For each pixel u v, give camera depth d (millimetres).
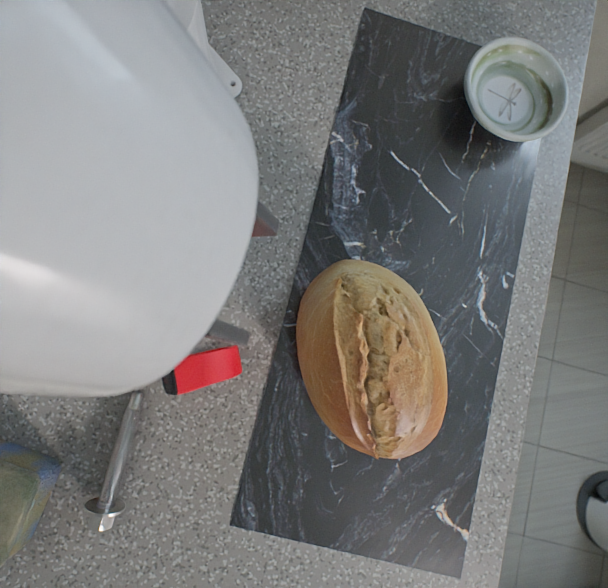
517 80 294
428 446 266
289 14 292
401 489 260
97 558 238
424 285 278
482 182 292
